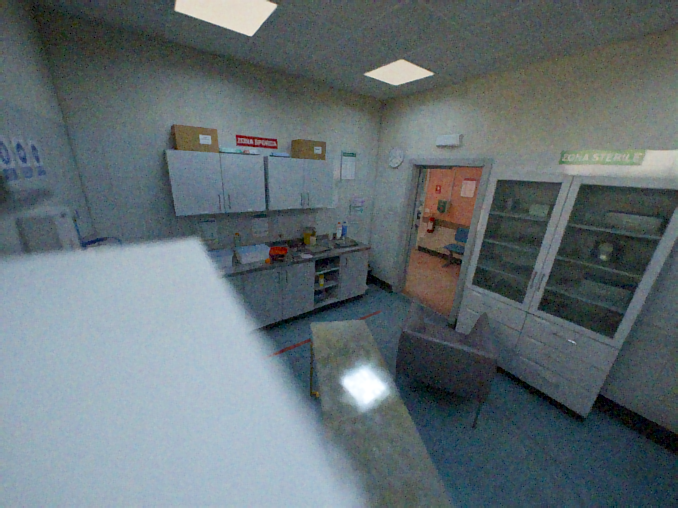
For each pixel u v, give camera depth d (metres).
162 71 2.269
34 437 0.157
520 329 2.314
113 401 0.183
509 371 2.448
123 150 2.266
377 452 1.106
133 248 0.495
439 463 1.756
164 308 0.300
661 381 1.962
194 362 0.222
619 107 1.933
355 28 1.890
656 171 1.834
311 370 2.133
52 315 0.277
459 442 1.899
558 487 1.652
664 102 1.764
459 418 2.086
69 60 1.941
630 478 1.722
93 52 2.000
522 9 1.583
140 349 0.234
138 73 2.183
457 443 1.892
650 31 1.747
